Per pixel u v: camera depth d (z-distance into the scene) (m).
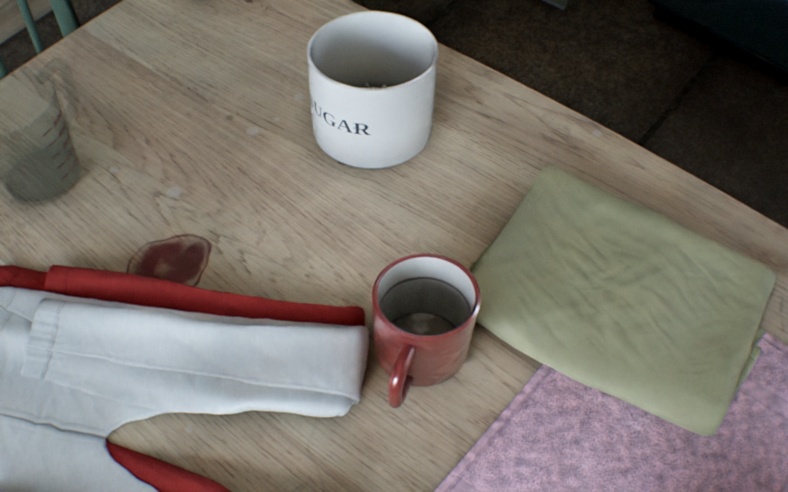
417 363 0.635
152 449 0.635
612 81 2.023
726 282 0.721
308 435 0.649
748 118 1.966
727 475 0.626
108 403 0.654
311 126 0.851
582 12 2.193
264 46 0.927
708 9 1.978
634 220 0.757
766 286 0.718
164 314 0.673
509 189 0.806
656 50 2.108
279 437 0.647
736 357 0.659
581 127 0.861
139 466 0.620
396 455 0.641
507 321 0.692
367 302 0.725
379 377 0.682
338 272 0.743
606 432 0.650
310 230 0.771
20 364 0.670
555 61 2.060
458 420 0.660
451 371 0.665
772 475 0.625
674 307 0.693
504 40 2.104
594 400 0.668
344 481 0.626
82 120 0.853
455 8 2.183
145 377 0.659
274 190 0.799
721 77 2.055
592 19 2.175
